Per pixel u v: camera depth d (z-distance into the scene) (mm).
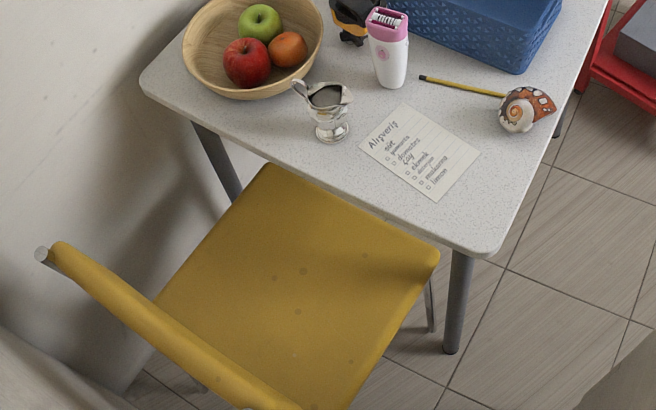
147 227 1238
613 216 1589
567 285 1468
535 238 1567
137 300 725
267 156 941
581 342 1363
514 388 1301
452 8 984
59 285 1038
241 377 656
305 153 933
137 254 1232
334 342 971
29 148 902
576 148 1747
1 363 611
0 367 585
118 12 999
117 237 1158
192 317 1007
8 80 834
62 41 908
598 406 937
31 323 990
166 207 1280
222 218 1145
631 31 1714
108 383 1253
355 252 1085
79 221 1048
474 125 950
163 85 1038
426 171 898
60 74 922
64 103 946
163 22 1107
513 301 1453
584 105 1849
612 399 856
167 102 1015
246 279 1056
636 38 1695
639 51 1702
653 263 1483
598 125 1796
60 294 1045
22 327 971
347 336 977
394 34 900
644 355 793
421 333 1413
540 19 939
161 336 681
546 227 1586
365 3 978
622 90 1722
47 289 1011
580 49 1041
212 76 1018
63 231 1016
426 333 1412
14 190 893
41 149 925
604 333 1372
